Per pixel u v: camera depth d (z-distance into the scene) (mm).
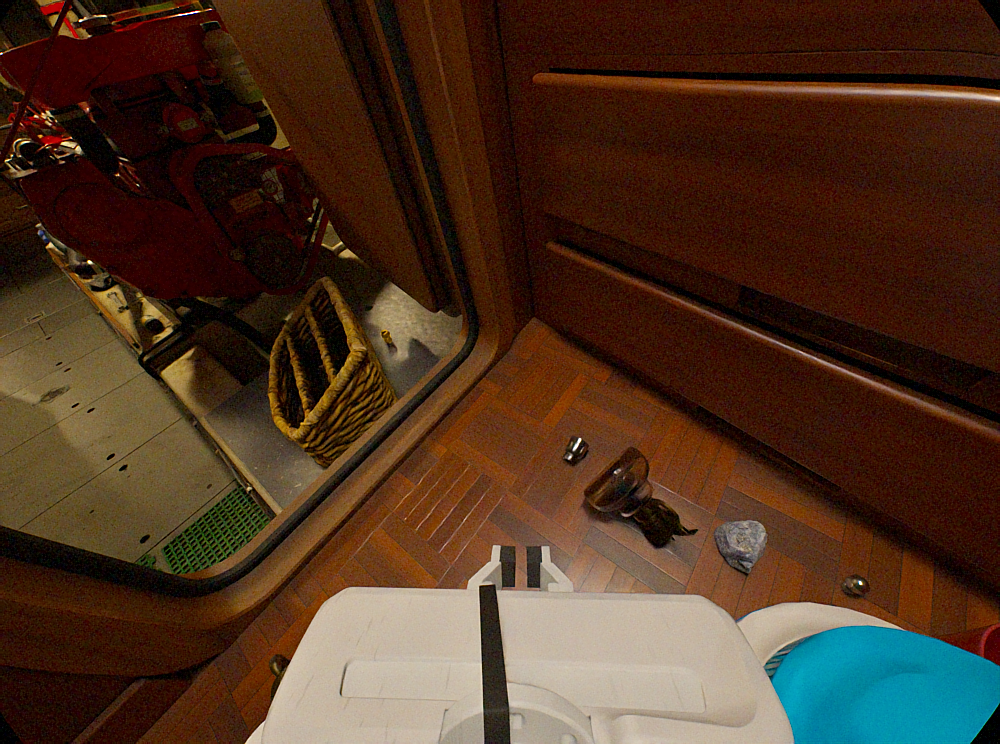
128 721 392
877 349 344
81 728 369
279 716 139
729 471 500
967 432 303
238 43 725
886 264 279
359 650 161
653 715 133
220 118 1142
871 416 350
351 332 718
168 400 1632
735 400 462
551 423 593
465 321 706
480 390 661
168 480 1343
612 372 642
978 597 383
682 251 400
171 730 411
